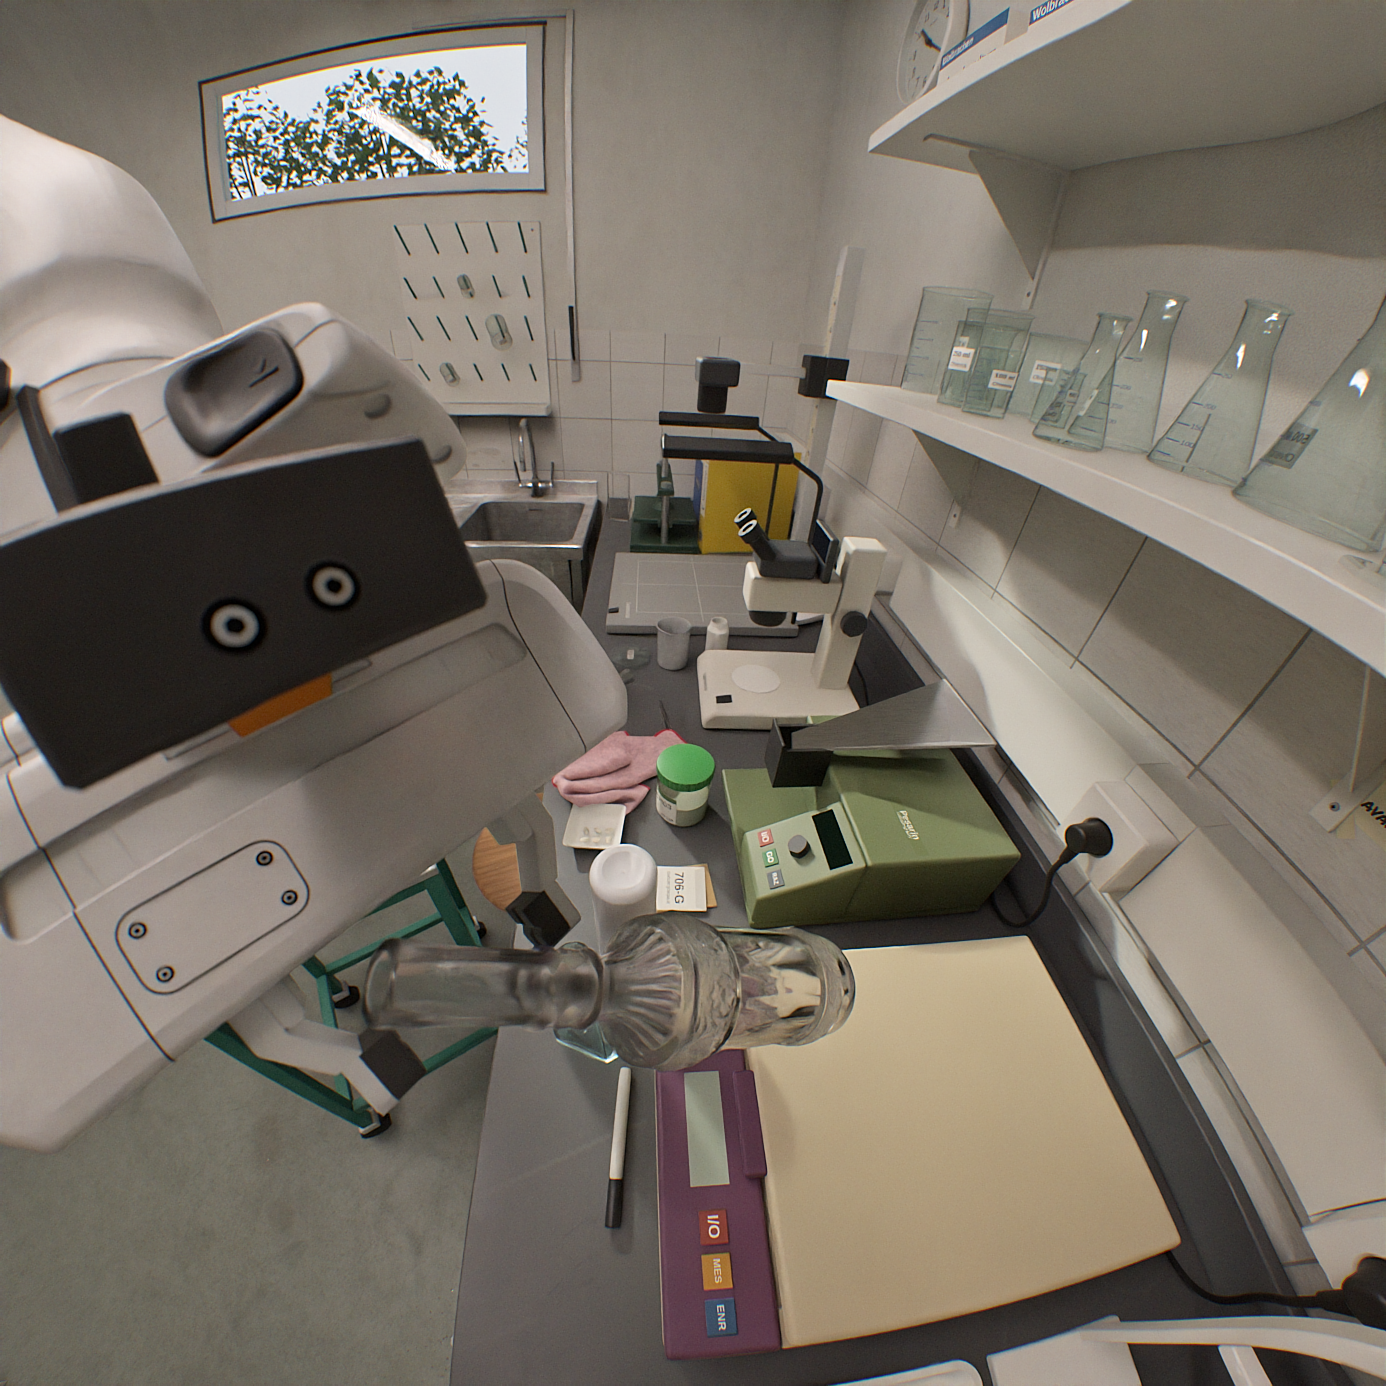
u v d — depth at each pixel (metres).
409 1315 0.810
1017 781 0.716
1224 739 0.428
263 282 1.453
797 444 1.733
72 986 0.081
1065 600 0.625
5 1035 0.069
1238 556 0.226
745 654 1.042
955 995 0.485
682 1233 0.343
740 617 1.201
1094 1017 0.522
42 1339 0.617
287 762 0.120
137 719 0.055
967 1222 0.341
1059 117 0.398
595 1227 0.388
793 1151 0.380
